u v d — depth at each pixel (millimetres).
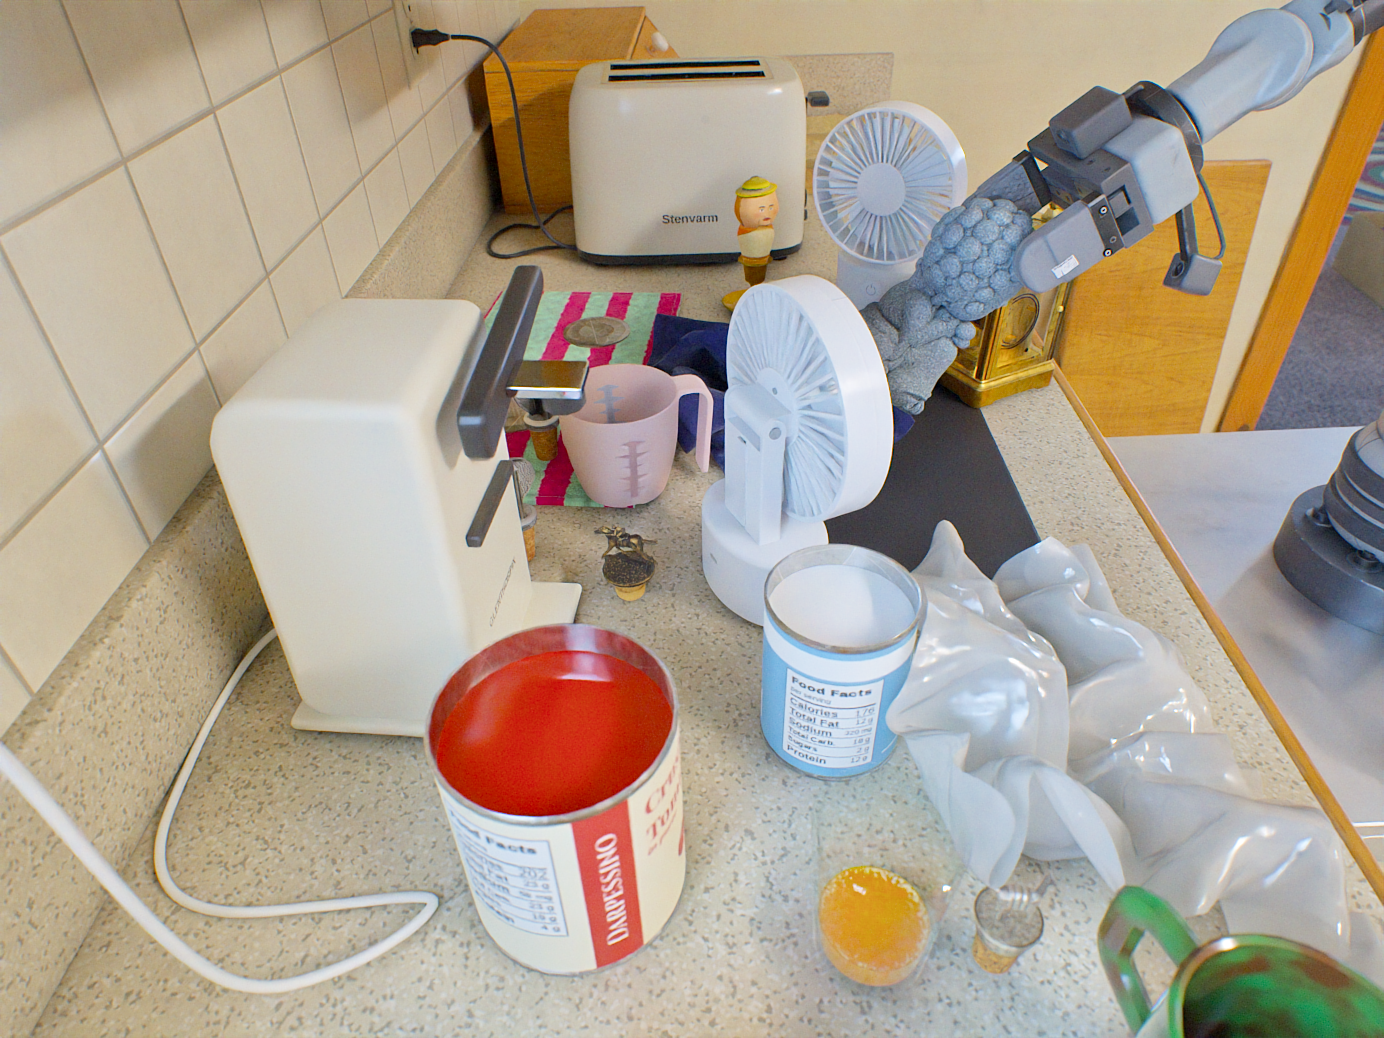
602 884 360
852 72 1475
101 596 453
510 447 736
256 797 479
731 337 564
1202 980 318
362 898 426
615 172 968
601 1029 381
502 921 385
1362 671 741
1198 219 1585
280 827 464
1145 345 1696
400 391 387
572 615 567
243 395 390
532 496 681
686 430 701
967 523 642
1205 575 840
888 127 794
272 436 389
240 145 590
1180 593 581
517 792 357
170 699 485
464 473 443
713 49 1480
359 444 387
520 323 440
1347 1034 306
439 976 401
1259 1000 325
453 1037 380
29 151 408
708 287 989
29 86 408
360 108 792
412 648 464
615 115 935
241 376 589
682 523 655
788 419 506
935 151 792
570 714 388
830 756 463
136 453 481
